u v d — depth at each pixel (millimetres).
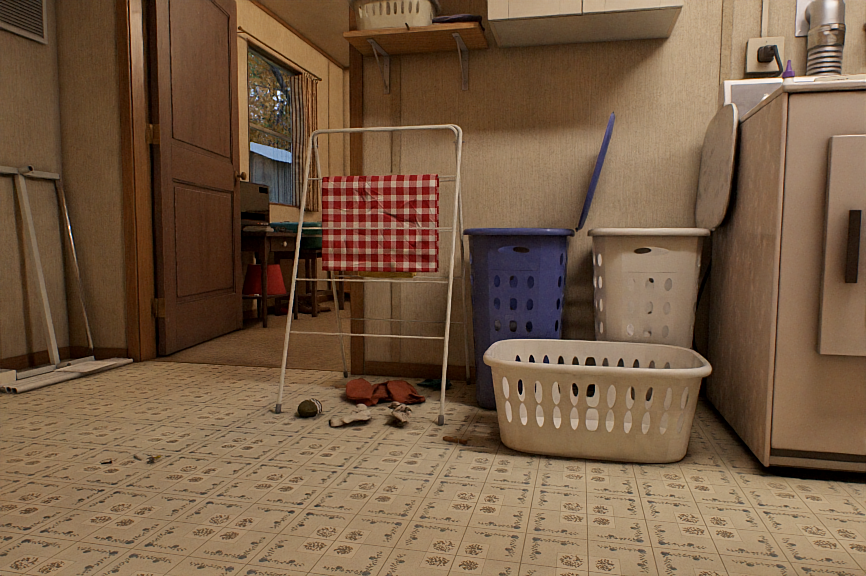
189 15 3149
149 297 2869
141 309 2818
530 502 1316
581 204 2336
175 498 1324
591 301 2355
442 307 2488
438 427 1850
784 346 1437
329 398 2187
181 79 3070
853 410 1415
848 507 1301
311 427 1841
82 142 2805
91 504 1291
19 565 1046
